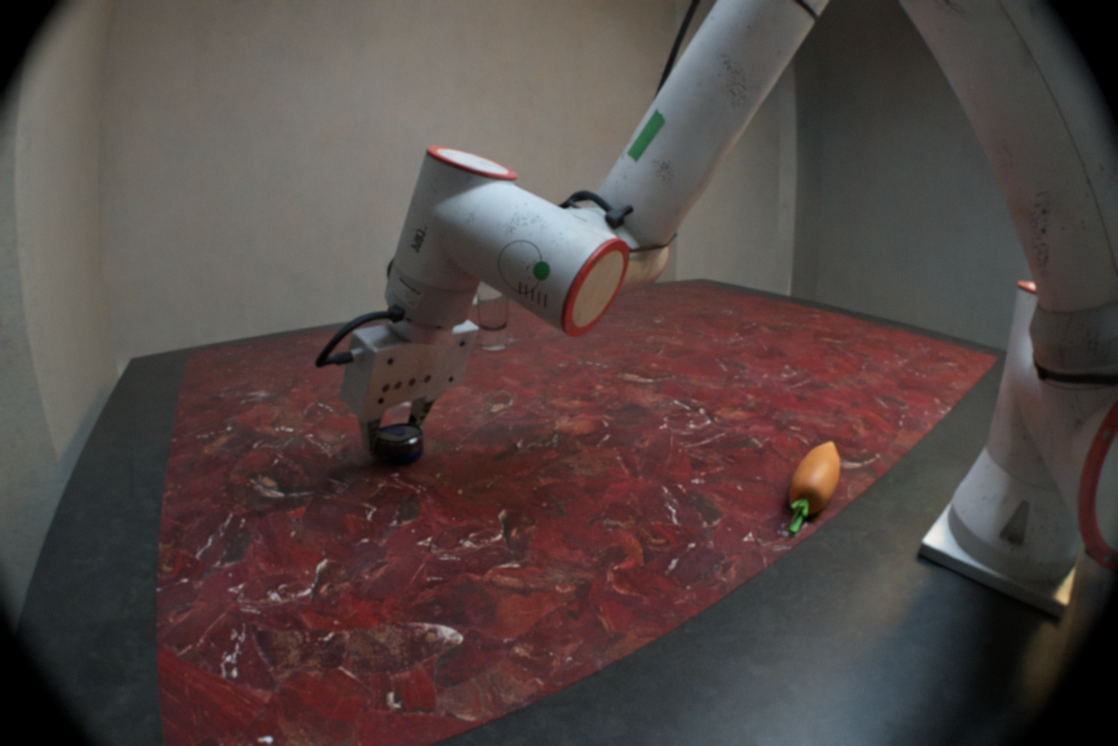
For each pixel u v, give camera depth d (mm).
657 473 517
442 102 1381
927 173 1974
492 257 387
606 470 525
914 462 503
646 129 409
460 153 442
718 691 258
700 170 409
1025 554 269
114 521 371
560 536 419
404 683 265
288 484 478
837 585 336
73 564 297
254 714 220
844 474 493
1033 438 255
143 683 215
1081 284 159
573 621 324
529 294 381
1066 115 137
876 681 240
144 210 1011
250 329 1248
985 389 710
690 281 1688
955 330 2000
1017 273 1678
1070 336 169
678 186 415
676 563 381
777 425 618
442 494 479
